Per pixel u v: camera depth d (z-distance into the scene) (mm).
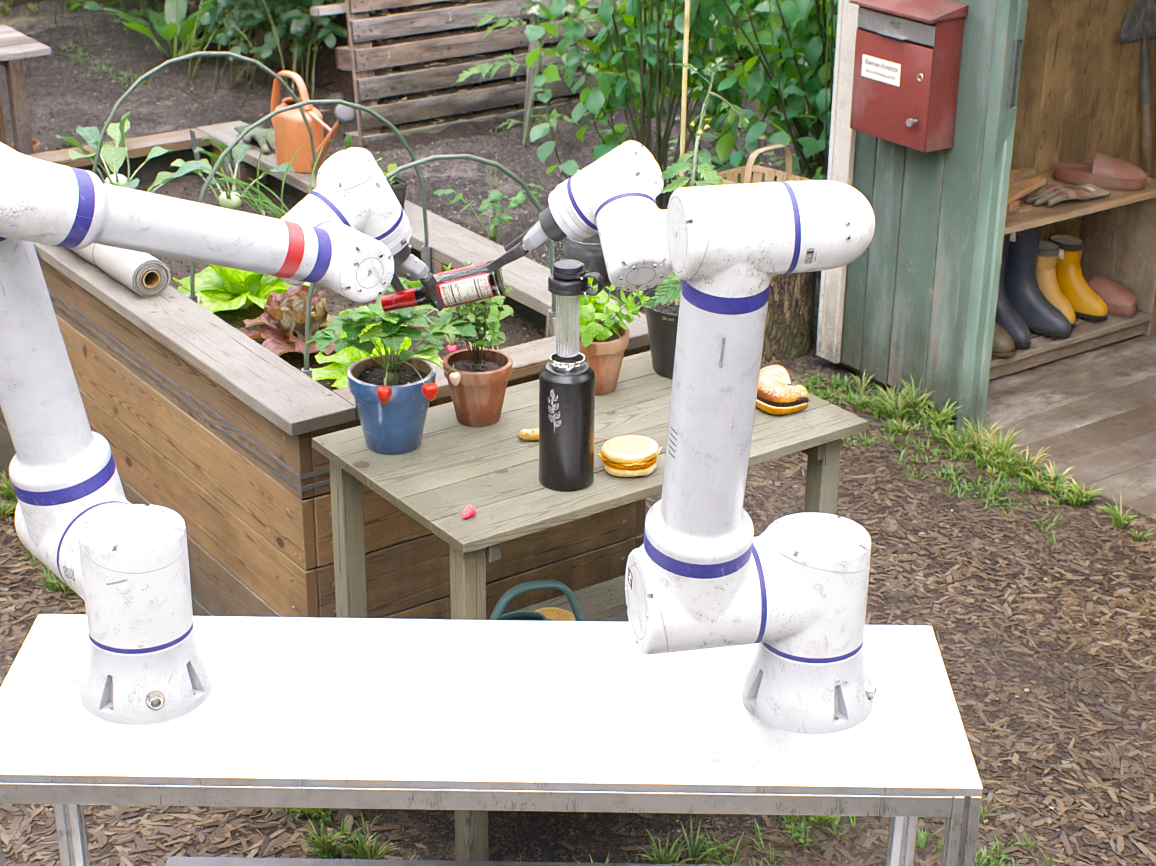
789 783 2849
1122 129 6433
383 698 3055
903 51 5354
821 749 2930
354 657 3167
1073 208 5929
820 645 2930
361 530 3686
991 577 4855
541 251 7109
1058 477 5393
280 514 3913
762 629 2899
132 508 3009
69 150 5095
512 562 4181
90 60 9732
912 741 2951
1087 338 6162
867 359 5934
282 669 3132
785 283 6054
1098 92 6302
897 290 5756
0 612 4675
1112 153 6446
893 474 5401
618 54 6877
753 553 2903
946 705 3044
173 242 2852
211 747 2927
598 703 3044
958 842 2882
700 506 2772
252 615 4156
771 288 6053
